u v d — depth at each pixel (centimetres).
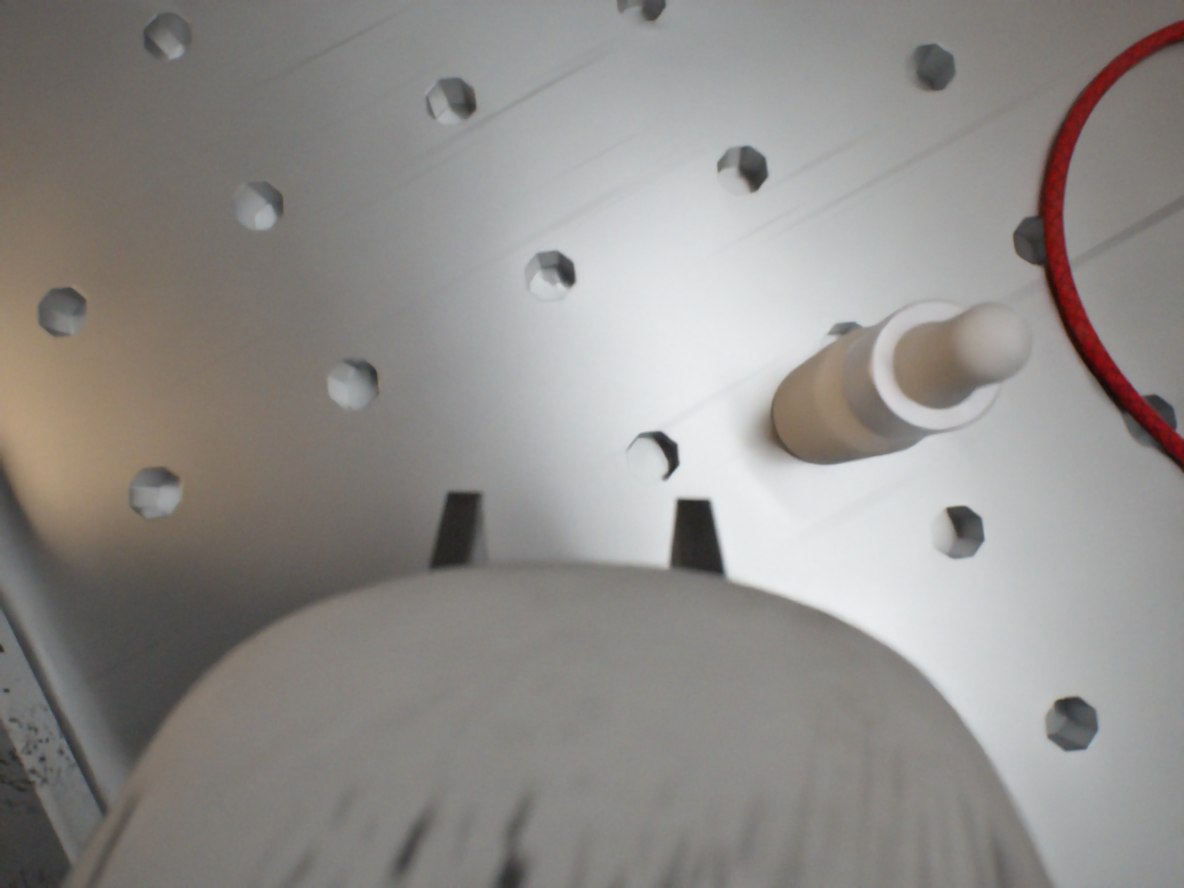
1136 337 18.5
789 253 18.8
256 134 19.1
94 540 18.3
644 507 18.3
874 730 5.1
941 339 10.8
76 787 17.4
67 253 18.9
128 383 18.6
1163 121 19.0
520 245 18.8
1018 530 18.2
